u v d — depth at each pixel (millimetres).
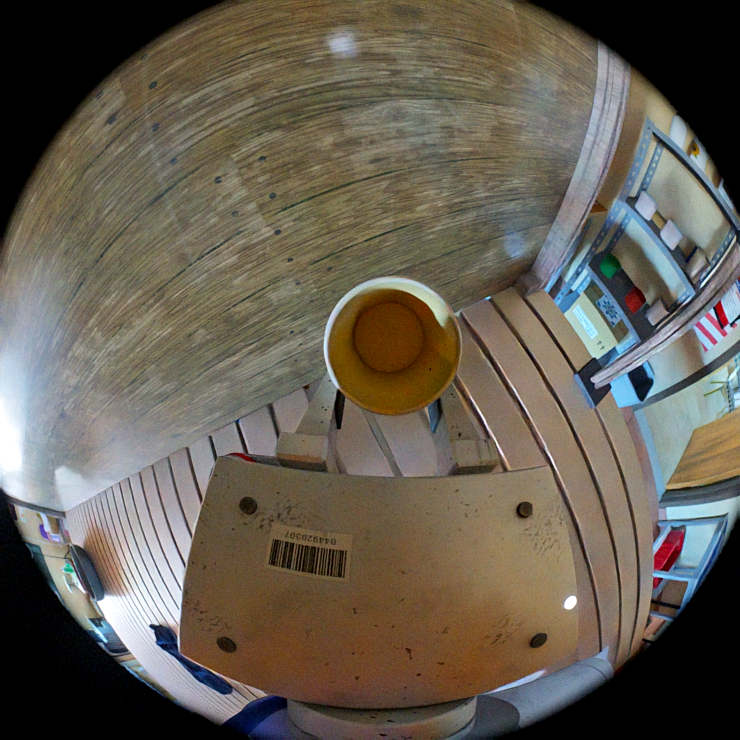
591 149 113
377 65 56
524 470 78
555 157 137
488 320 340
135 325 119
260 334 206
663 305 564
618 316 852
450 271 254
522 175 156
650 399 805
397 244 189
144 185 59
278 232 133
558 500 66
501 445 277
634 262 678
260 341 214
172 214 84
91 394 124
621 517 194
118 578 180
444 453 103
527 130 108
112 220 58
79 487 206
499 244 244
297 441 90
